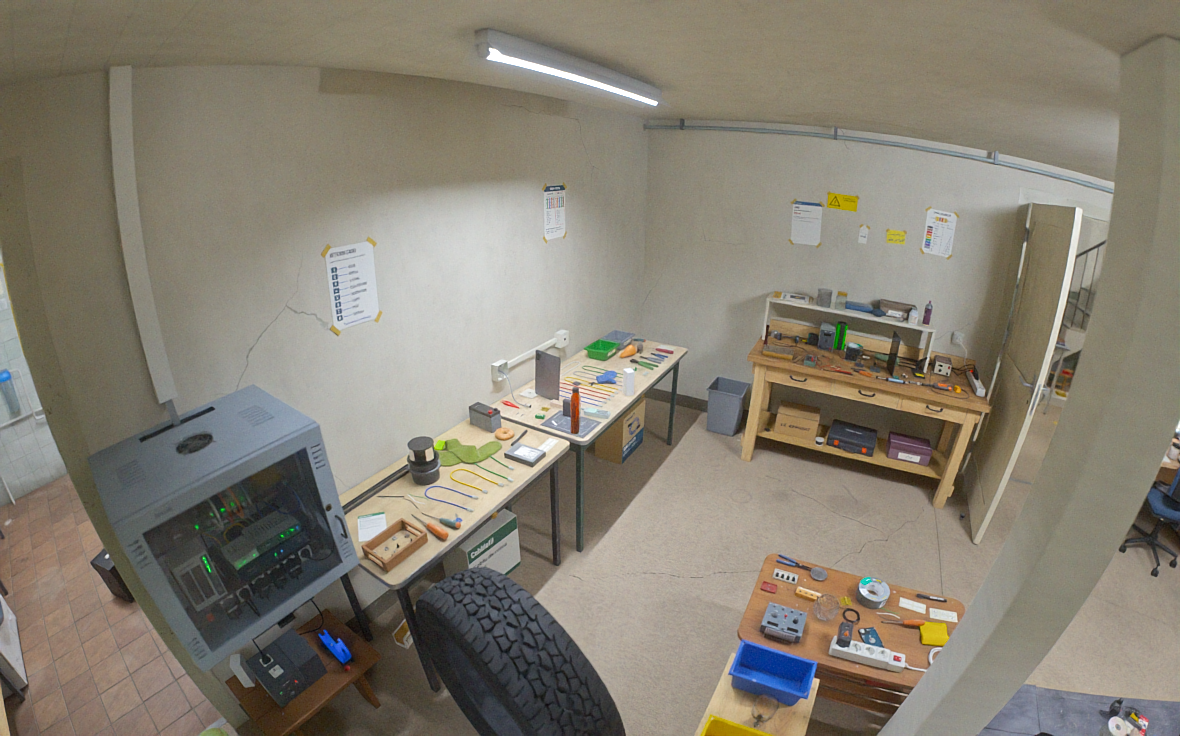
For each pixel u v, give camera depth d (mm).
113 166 824
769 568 1821
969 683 881
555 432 2280
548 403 2554
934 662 1104
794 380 2970
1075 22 477
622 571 2410
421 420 2121
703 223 3563
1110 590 1714
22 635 1250
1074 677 1333
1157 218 462
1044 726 1177
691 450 3509
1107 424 604
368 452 1877
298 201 1398
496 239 2325
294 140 1323
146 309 998
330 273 1573
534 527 2725
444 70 1629
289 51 1071
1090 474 641
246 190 1227
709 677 1793
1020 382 2214
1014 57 766
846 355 3012
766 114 2664
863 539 2530
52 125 660
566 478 3184
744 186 3315
